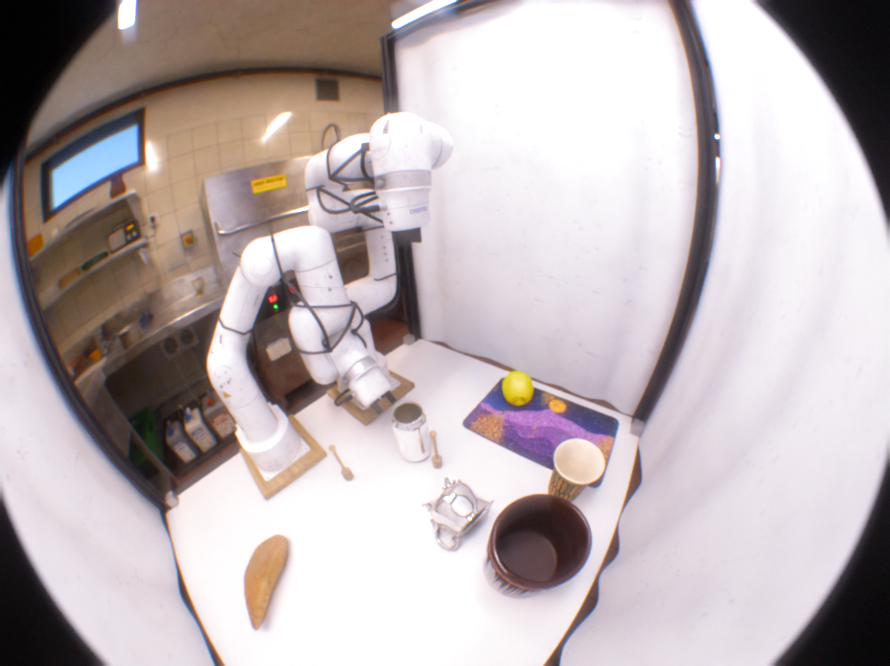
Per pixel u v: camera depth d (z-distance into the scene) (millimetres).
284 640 187
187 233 1208
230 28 420
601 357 558
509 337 720
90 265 570
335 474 492
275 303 1349
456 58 398
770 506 54
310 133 1669
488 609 262
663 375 430
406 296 844
